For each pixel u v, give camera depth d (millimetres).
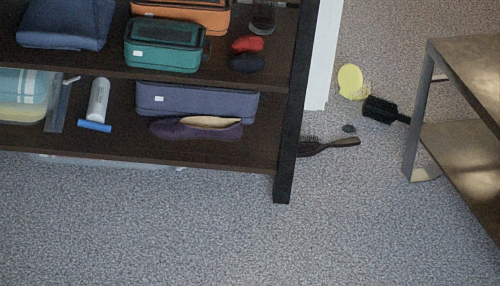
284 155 3870
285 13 4071
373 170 4138
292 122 3812
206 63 3809
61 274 3625
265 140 4009
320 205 3976
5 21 3882
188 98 4013
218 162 3901
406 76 4580
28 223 3777
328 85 4374
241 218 3891
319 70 4281
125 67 3752
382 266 3785
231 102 4018
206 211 3901
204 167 3897
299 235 3857
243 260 3747
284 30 3992
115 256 3706
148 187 3962
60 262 3662
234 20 4009
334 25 4204
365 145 4238
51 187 3915
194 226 3842
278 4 4171
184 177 4017
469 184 3846
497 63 3824
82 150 3881
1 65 3723
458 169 3898
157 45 3716
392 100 4455
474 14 4967
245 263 3738
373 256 3815
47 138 3909
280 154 3869
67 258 3678
